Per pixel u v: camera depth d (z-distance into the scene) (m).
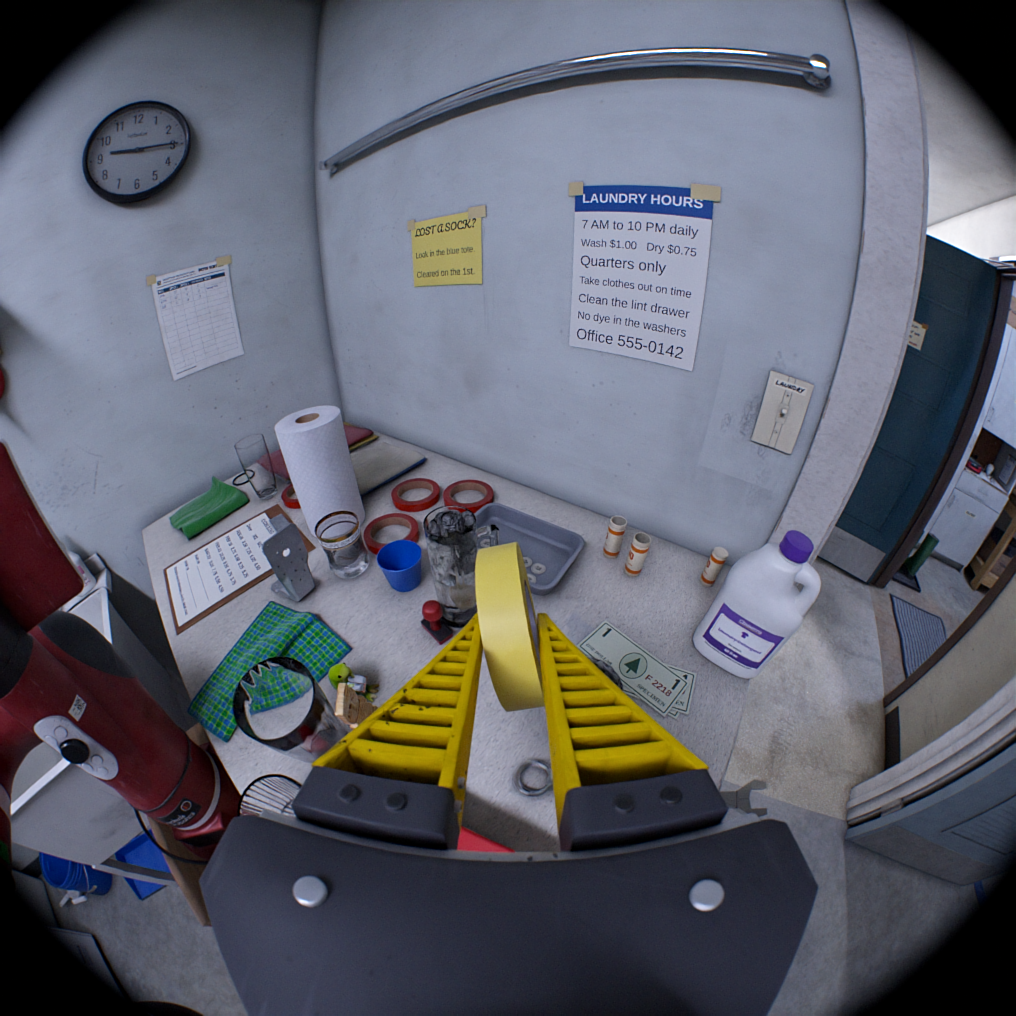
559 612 0.523
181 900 0.382
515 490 0.793
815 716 1.003
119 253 0.388
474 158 0.475
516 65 0.323
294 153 0.602
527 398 0.696
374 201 0.642
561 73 0.292
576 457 0.696
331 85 0.481
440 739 0.077
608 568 0.596
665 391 0.527
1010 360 0.674
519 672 0.129
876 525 1.410
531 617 0.188
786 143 0.221
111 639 0.425
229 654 0.422
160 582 0.522
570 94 0.327
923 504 1.164
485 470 0.869
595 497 0.714
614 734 0.076
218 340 0.711
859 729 0.882
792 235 0.294
